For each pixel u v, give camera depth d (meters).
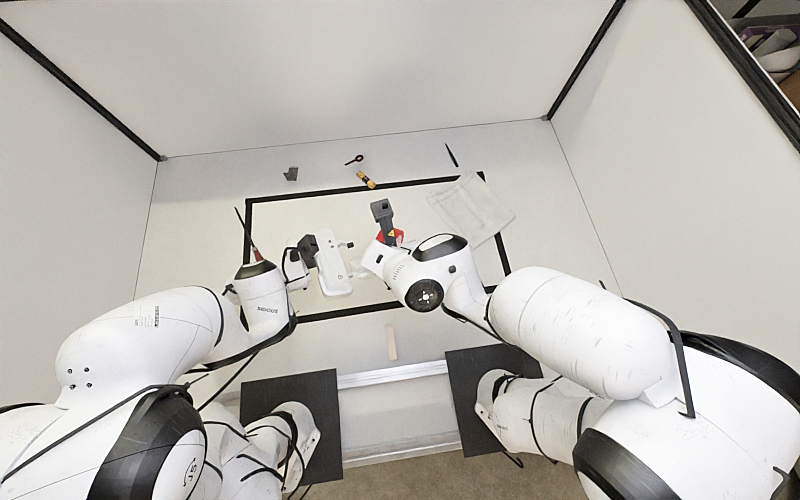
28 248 0.734
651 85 0.835
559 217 1.144
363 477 1.445
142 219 1.099
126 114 1.014
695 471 0.222
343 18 0.832
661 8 0.781
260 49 0.878
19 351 0.690
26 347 0.704
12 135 0.731
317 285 1.039
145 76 0.904
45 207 0.783
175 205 1.146
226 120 1.095
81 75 0.875
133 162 1.092
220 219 1.126
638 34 0.854
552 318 0.298
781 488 0.217
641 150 0.892
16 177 0.728
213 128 1.120
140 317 0.310
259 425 0.650
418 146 1.257
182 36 0.817
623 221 0.992
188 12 0.767
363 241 1.100
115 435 0.247
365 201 1.160
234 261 1.068
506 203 1.164
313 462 0.815
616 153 0.984
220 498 0.471
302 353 0.959
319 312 1.006
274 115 1.104
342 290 0.731
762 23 1.094
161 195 1.161
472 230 1.110
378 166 1.219
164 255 1.073
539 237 1.113
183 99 0.992
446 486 1.436
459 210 1.138
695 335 0.277
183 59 0.873
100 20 0.757
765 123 0.607
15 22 0.736
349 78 1.007
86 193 0.899
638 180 0.915
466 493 1.427
